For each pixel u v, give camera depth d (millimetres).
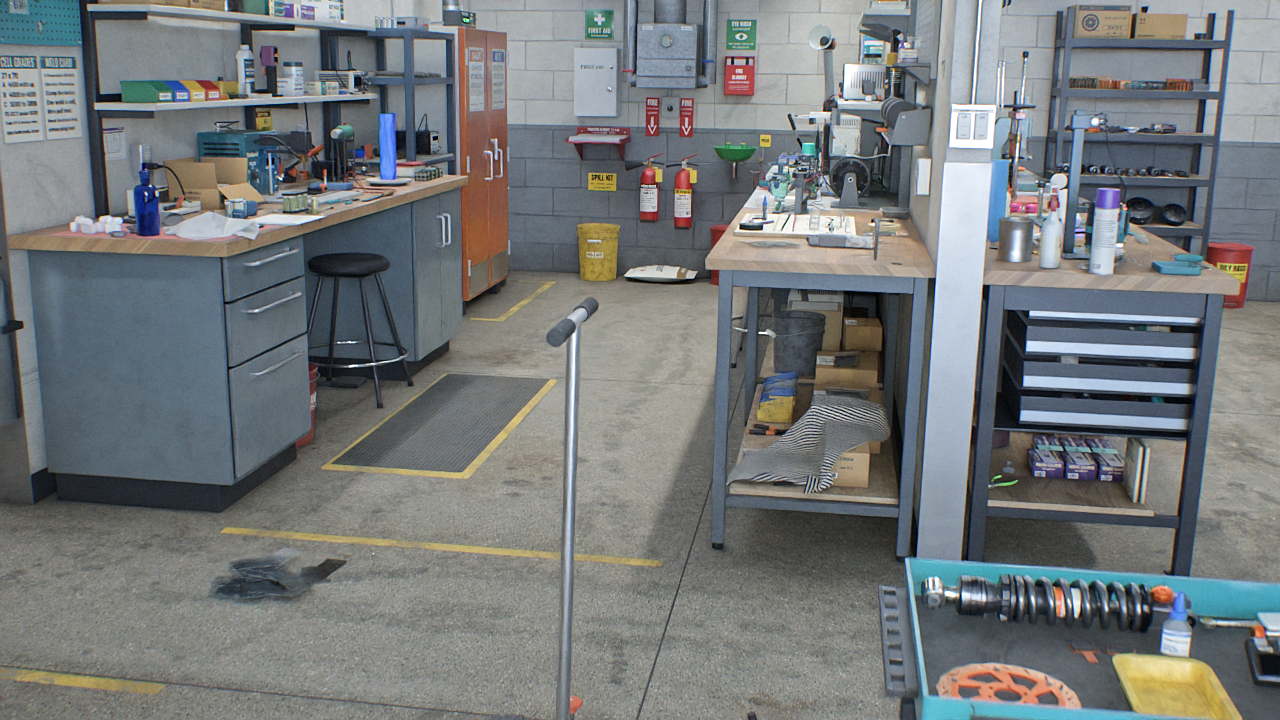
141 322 3972
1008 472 3952
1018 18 8173
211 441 4025
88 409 4072
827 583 3598
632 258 8936
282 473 4494
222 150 4952
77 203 4303
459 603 3426
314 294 5807
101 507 4117
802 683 3004
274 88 5334
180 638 3186
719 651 3165
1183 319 3543
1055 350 3619
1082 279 3482
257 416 4166
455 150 7089
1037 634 1586
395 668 3048
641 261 8931
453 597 3464
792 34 8423
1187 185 7836
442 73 7051
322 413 5279
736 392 5730
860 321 5524
